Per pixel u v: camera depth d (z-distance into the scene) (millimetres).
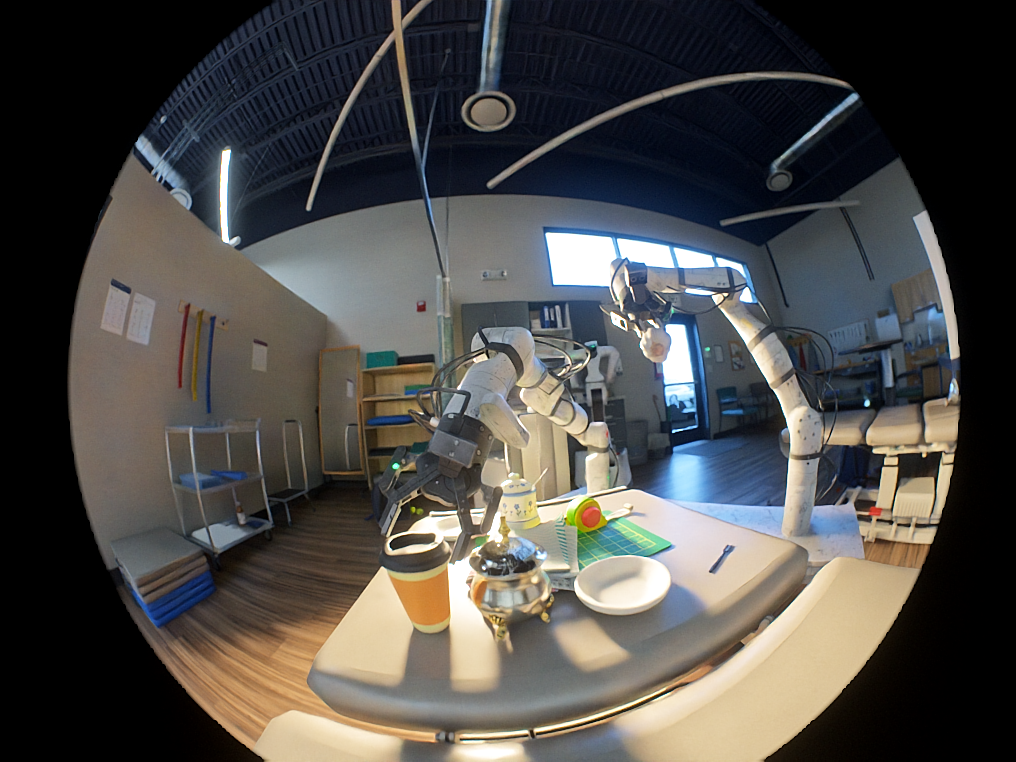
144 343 516
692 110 2515
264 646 387
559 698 132
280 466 2067
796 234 3402
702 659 137
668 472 2698
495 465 1534
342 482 3135
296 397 2529
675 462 3045
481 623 244
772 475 1682
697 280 585
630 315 513
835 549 225
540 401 715
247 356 1708
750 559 238
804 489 378
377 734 70
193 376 995
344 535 1664
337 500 2524
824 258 2811
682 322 4169
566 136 2220
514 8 1105
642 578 284
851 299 2334
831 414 917
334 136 1651
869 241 1370
